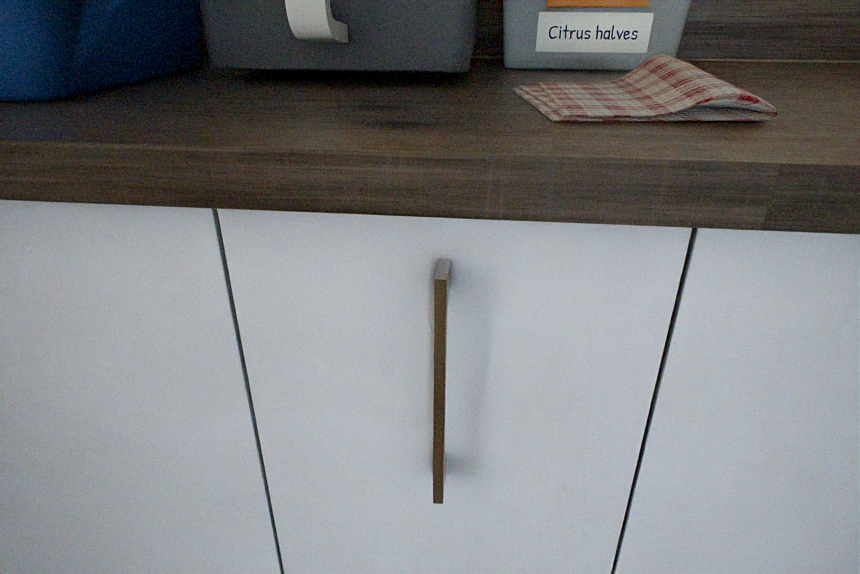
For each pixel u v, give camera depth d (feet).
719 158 0.964
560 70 2.233
